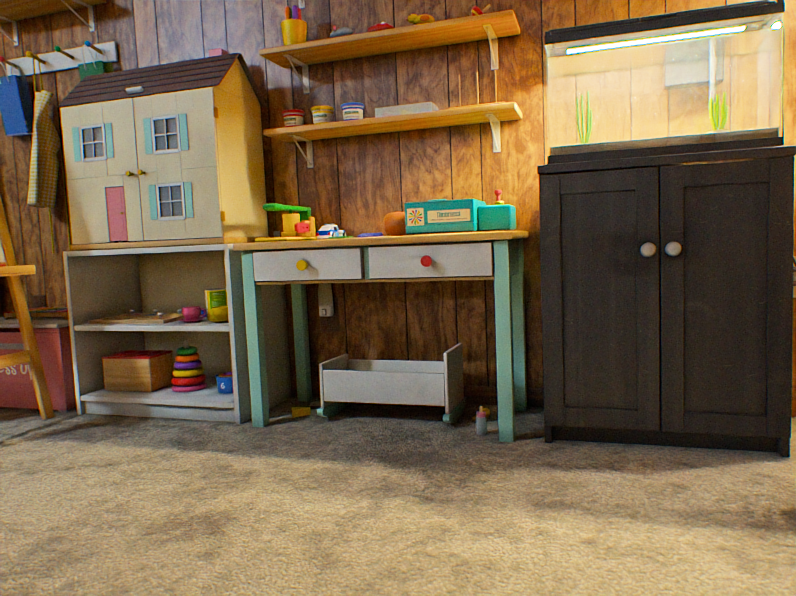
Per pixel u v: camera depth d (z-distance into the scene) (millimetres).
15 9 2321
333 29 2037
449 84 1937
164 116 1886
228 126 1910
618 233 1494
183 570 1046
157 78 1966
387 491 1339
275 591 970
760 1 1463
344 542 1120
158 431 1857
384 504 1274
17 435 1880
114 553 1115
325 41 1869
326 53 1956
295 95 2102
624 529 1121
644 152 1460
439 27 1762
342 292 2119
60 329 2100
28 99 2424
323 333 2156
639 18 1547
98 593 986
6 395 2199
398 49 1947
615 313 1514
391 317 2072
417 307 2040
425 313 2034
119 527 1220
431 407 1991
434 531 1146
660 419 1545
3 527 1243
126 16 2280
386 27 1868
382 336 2089
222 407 1913
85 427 1934
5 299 2599
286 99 2114
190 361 2084
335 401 1959
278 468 1505
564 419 1570
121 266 2275
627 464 1434
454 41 1892
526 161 1887
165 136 1891
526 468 1434
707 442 1514
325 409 1881
